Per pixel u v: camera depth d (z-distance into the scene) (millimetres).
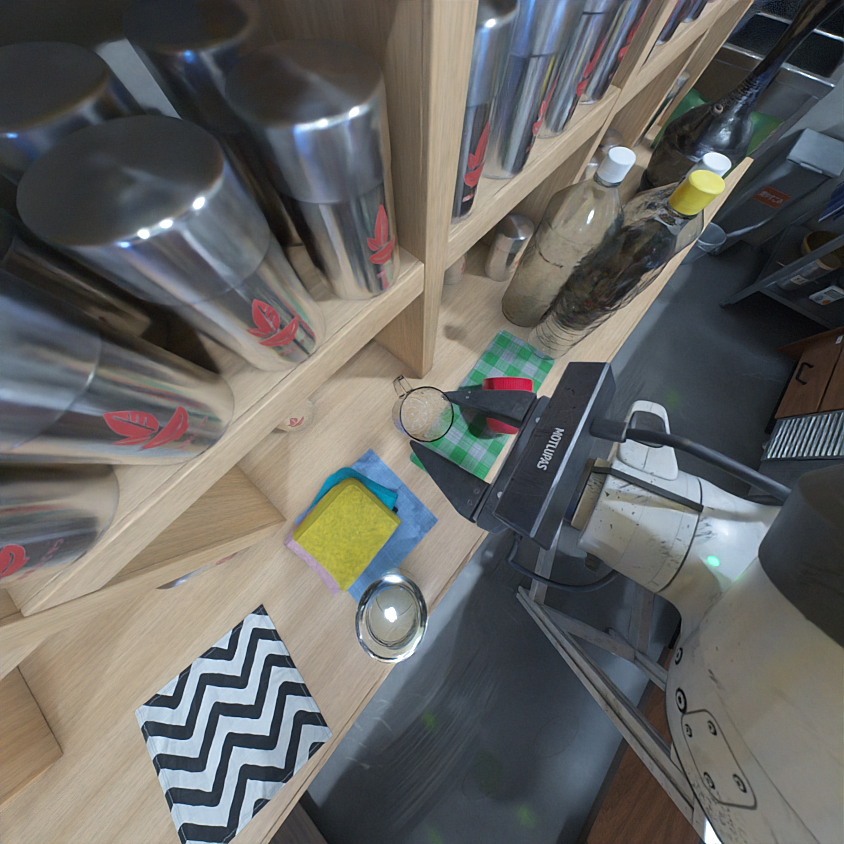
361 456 421
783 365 1283
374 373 468
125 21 115
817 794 69
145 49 112
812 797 70
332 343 181
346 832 767
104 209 78
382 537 363
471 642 915
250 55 107
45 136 96
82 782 299
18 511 110
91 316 103
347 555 353
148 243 79
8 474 112
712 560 137
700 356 1292
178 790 297
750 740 83
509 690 875
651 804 661
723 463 118
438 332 497
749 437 1164
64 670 331
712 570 136
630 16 224
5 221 111
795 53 1042
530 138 214
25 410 80
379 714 851
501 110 193
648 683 882
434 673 886
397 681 878
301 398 195
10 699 309
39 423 84
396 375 467
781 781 76
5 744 286
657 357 1287
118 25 152
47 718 316
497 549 1009
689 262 1458
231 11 118
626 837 657
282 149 102
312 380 191
